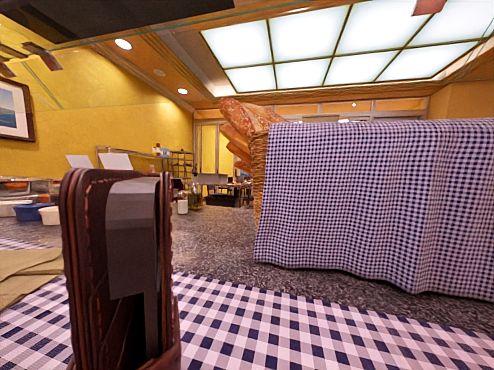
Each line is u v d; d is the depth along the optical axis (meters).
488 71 2.714
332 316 0.184
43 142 1.976
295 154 0.242
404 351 0.150
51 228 0.415
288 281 0.244
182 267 0.269
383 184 0.218
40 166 1.965
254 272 0.263
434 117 3.391
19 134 1.793
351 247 0.249
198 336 0.156
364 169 0.230
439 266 0.218
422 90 3.378
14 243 0.324
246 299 0.204
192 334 0.158
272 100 4.087
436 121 0.211
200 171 5.025
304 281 0.246
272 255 0.275
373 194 0.225
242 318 0.177
